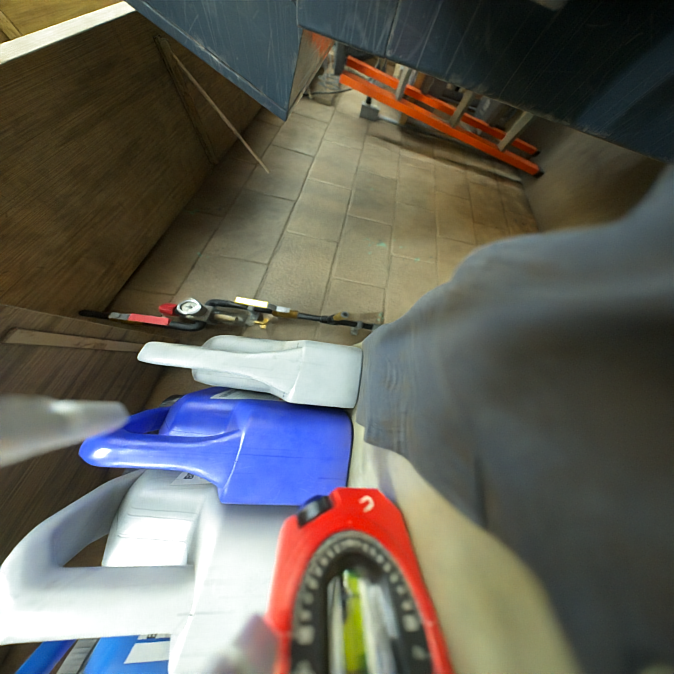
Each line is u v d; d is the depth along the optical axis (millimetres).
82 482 276
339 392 210
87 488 286
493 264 59
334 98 954
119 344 273
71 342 216
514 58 153
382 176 792
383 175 792
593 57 148
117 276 407
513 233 816
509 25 140
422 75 768
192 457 166
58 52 259
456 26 143
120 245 397
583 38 141
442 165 914
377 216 690
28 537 147
